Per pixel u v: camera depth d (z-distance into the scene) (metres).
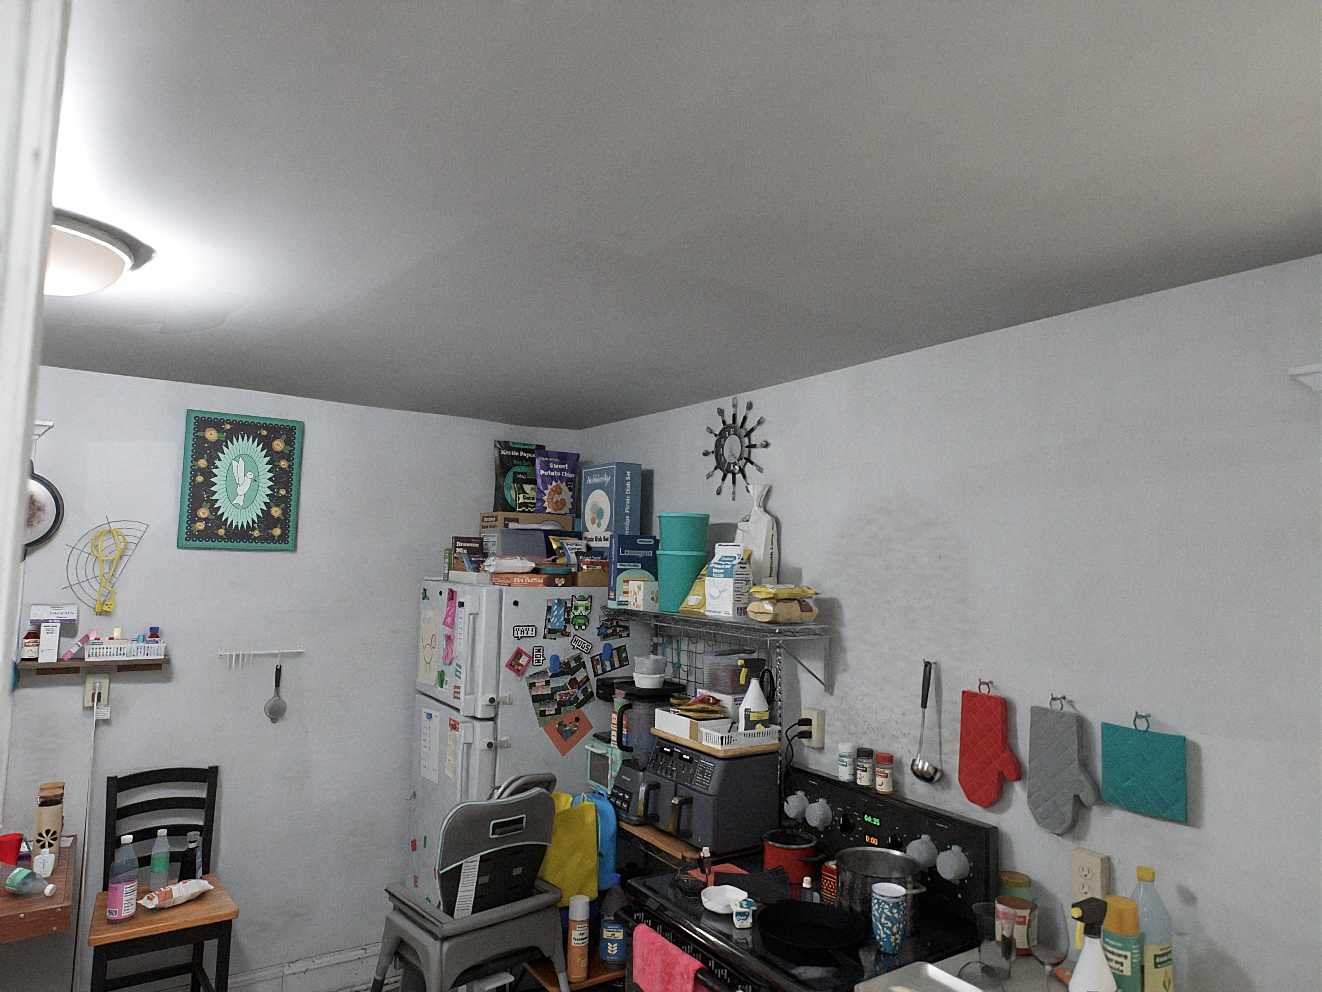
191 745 3.263
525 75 1.136
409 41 1.069
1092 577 2.022
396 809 3.676
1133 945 1.695
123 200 1.549
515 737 3.149
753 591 2.621
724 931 2.094
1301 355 1.696
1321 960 1.602
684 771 2.707
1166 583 1.881
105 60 1.119
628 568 3.208
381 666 3.674
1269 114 1.176
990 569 2.254
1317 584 1.648
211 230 1.681
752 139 1.276
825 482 2.793
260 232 1.688
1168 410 1.903
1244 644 1.745
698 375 2.932
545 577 3.261
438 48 1.082
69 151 1.365
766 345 2.494
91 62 1.124
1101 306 2.049
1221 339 1.821
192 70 1.141
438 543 3.844
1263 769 1.702
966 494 2.333
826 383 2.822
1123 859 1.917
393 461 3.752
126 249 1.784
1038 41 1.021
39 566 3.033
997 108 1.171
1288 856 1.657
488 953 2.450
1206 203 1.459
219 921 2.824
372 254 1.794
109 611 3.092
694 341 2.465
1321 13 0.959
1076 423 2.082
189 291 2.069
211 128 1.293
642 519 3.724
